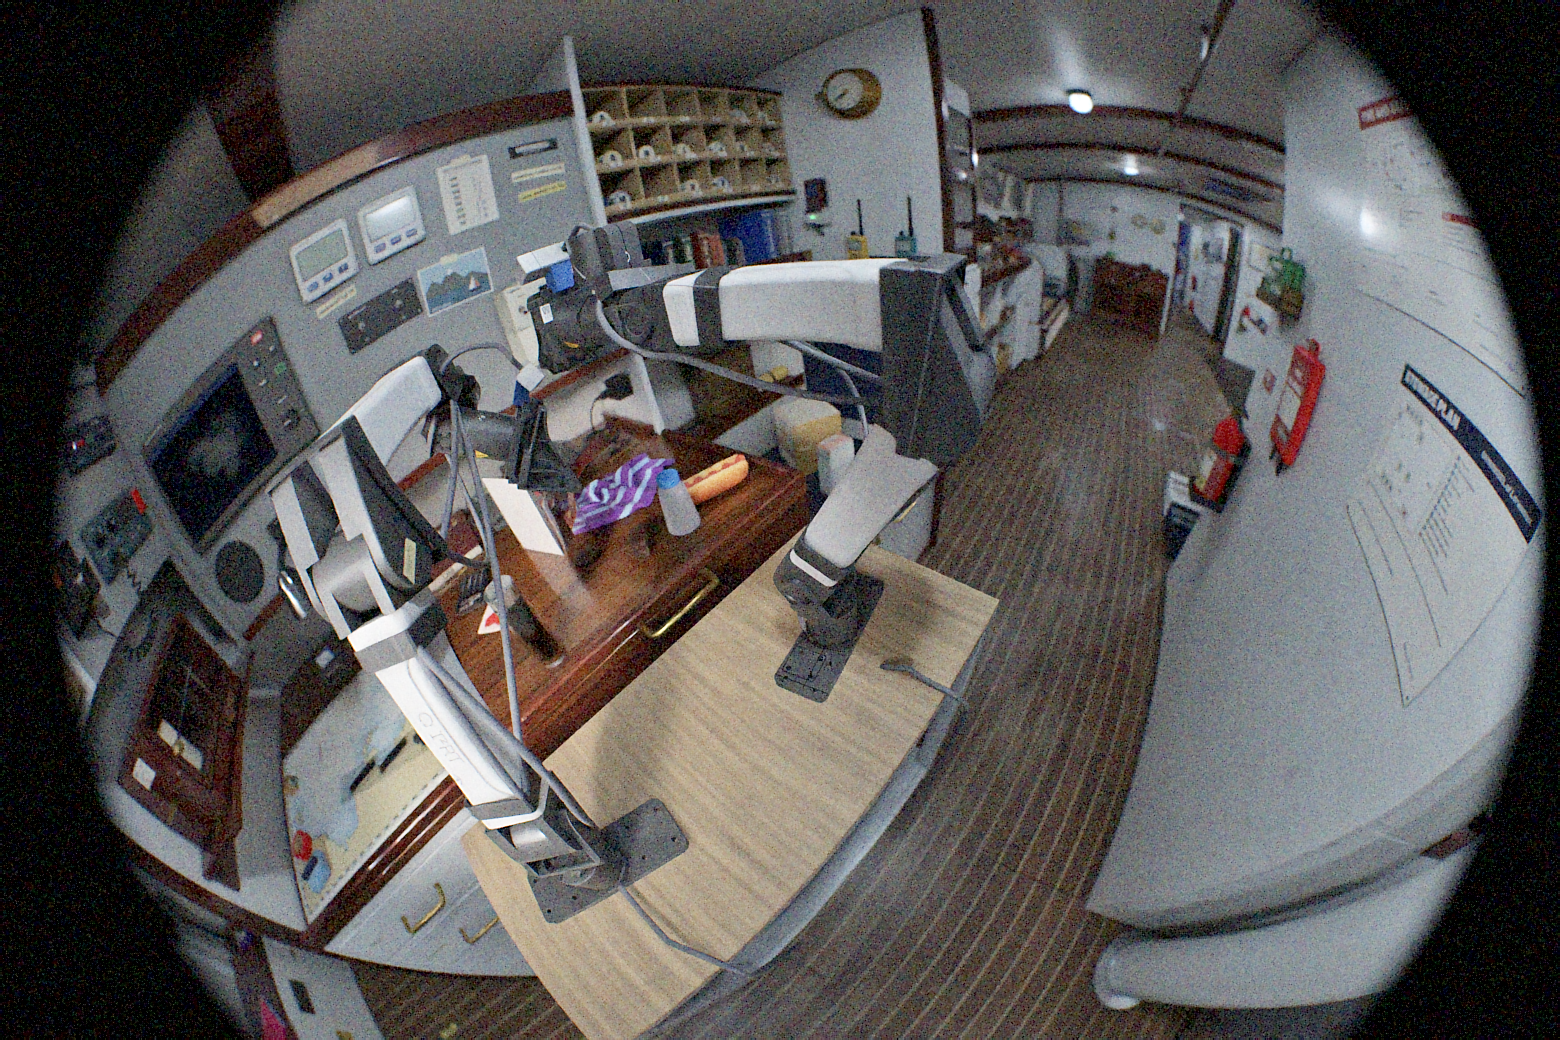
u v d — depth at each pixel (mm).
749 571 768
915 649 517
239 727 209
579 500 870
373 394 224
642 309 304
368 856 289
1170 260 3381
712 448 908
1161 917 474
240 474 281
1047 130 1578
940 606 561
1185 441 2148
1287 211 396
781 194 1076
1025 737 1104
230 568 287
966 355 228
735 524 700
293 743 400
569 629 603
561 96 462
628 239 309
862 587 591
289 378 325
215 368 180
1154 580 1422
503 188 512
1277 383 636
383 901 271
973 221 1563
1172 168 1711
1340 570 319
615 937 284
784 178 1076
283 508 142
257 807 216
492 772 237
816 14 524
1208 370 3146
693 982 252
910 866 892
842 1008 615
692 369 1291
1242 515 806
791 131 961
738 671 526
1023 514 1825
